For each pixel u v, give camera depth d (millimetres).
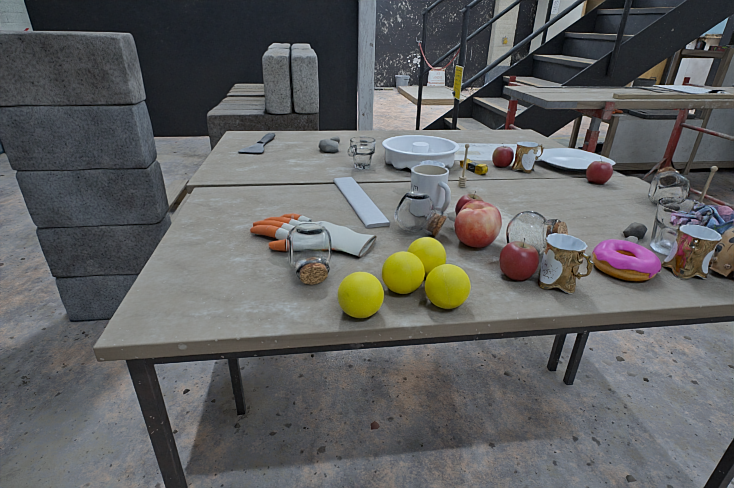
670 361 1646
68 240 1615
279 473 1208
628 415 1413
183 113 4489
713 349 1713
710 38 8736
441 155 1180
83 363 1574
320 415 1388
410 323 605
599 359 1648
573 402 1457
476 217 765
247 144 1449
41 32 1317
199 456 1250
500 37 8046
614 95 1955
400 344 643
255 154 1344
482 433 1340
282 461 1241
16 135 1428
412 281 636
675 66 3773
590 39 3433
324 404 1428
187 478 1189
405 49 8074
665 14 2871
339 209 966
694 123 3528
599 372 1586
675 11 2867
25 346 1648
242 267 732
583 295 677
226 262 746
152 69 4265
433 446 1295
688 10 2875
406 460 1252
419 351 1668
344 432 1333
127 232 1631
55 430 1318
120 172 1527
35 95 1381
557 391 1500
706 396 1493
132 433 1314
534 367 1603
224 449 1272
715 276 737
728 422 1396
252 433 1323
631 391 1507
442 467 1234
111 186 1545
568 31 3741
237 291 667
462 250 803
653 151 3597
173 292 661
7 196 2994
